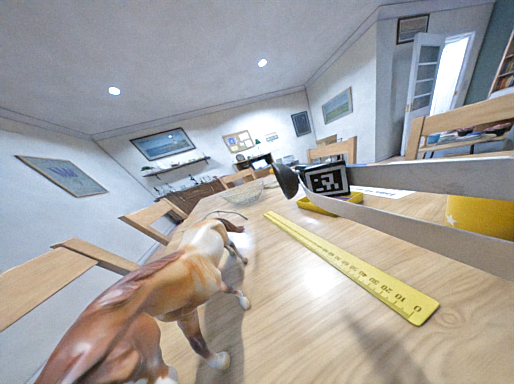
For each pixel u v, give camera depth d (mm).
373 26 1595
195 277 91
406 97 2128
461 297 100
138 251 1619
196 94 1910
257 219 353
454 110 431
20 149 1195
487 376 70
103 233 1385
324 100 2614
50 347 751
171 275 77
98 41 967
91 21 856
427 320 95
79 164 1633
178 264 88
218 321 139
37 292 214
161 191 2714
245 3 1030
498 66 2180
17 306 193
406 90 2075
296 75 2276
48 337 764
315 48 1775
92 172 1731
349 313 112
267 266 189
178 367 113
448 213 134
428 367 78
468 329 86
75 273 264
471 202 109
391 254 149
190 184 2838
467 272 113
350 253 166
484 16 1993
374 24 1580
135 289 55
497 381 68
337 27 1549
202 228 147
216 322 138
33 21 779
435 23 1793
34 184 1131
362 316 108
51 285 230
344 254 165
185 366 113
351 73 2024
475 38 2087
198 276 92
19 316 189
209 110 2420
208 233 142
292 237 233
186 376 107
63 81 1157
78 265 276
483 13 1968
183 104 2043
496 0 1938
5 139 1144
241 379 96
